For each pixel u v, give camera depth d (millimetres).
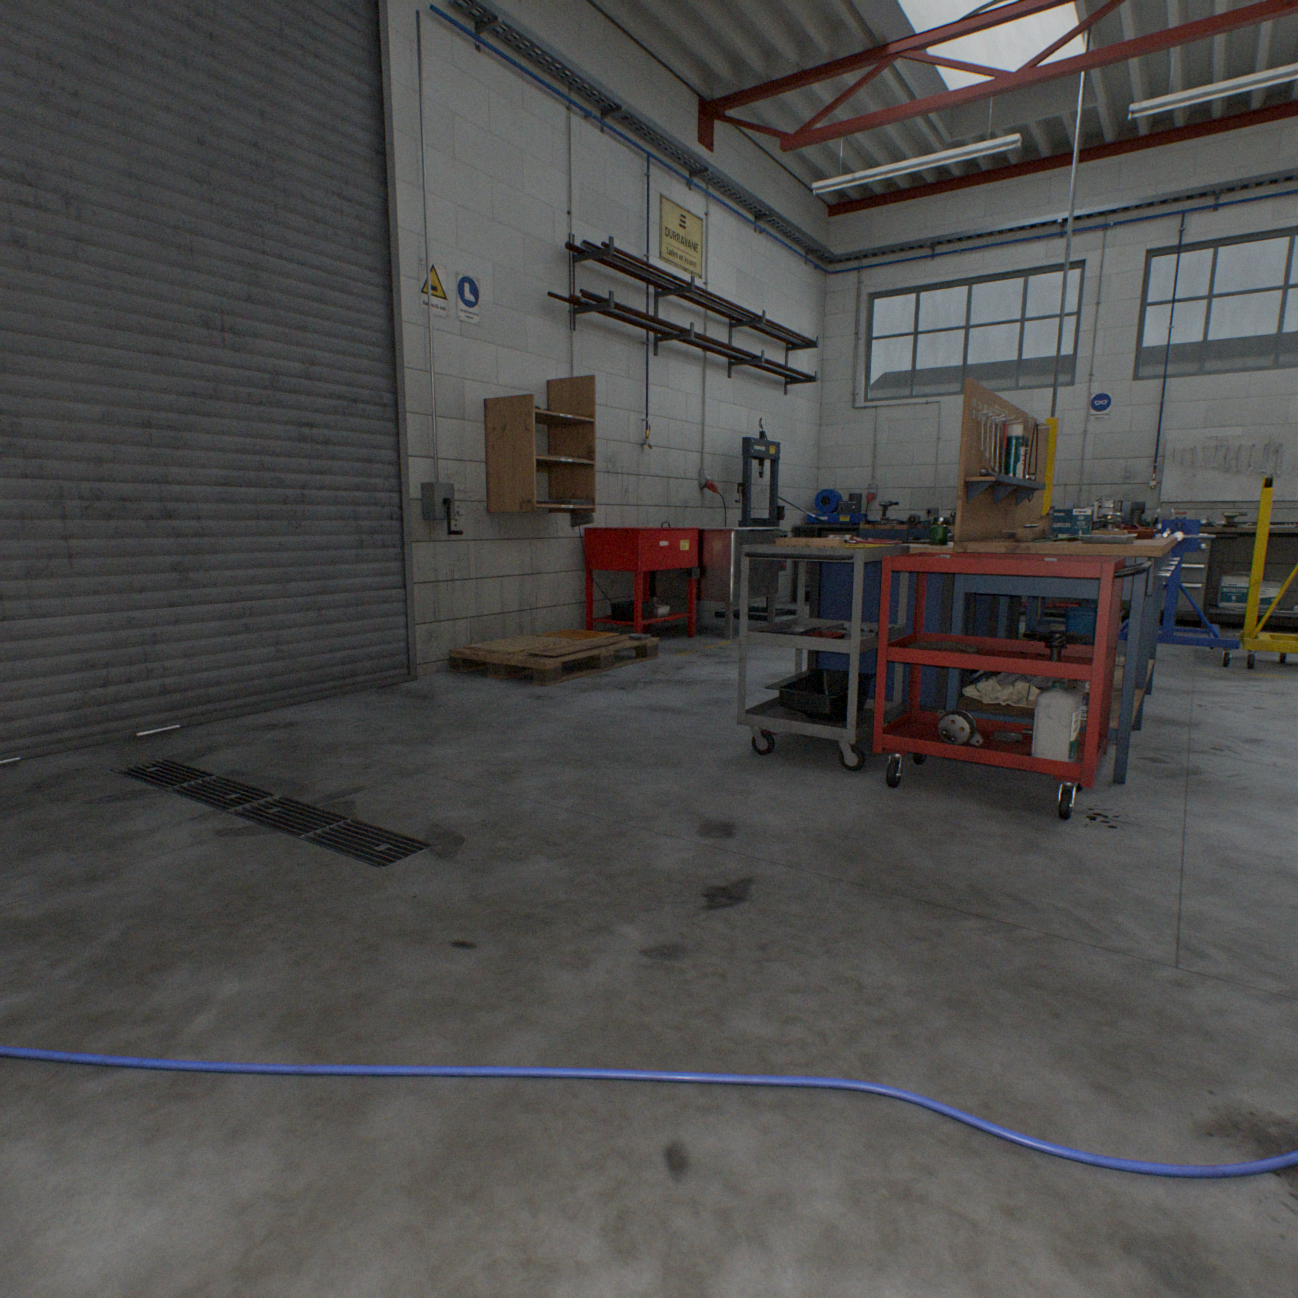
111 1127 1320
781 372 8488
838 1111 1357
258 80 3860
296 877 2224
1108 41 6392
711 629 7194
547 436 5797
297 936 1912
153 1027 1574
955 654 2775
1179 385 7826
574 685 4765
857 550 2990
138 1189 1200
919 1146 1284
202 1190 1197
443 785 2984
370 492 4537
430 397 4903
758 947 1868
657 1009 1631
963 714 2942
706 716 4036
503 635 5618
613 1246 1106
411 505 4860
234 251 3814
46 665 3321
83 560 3406
